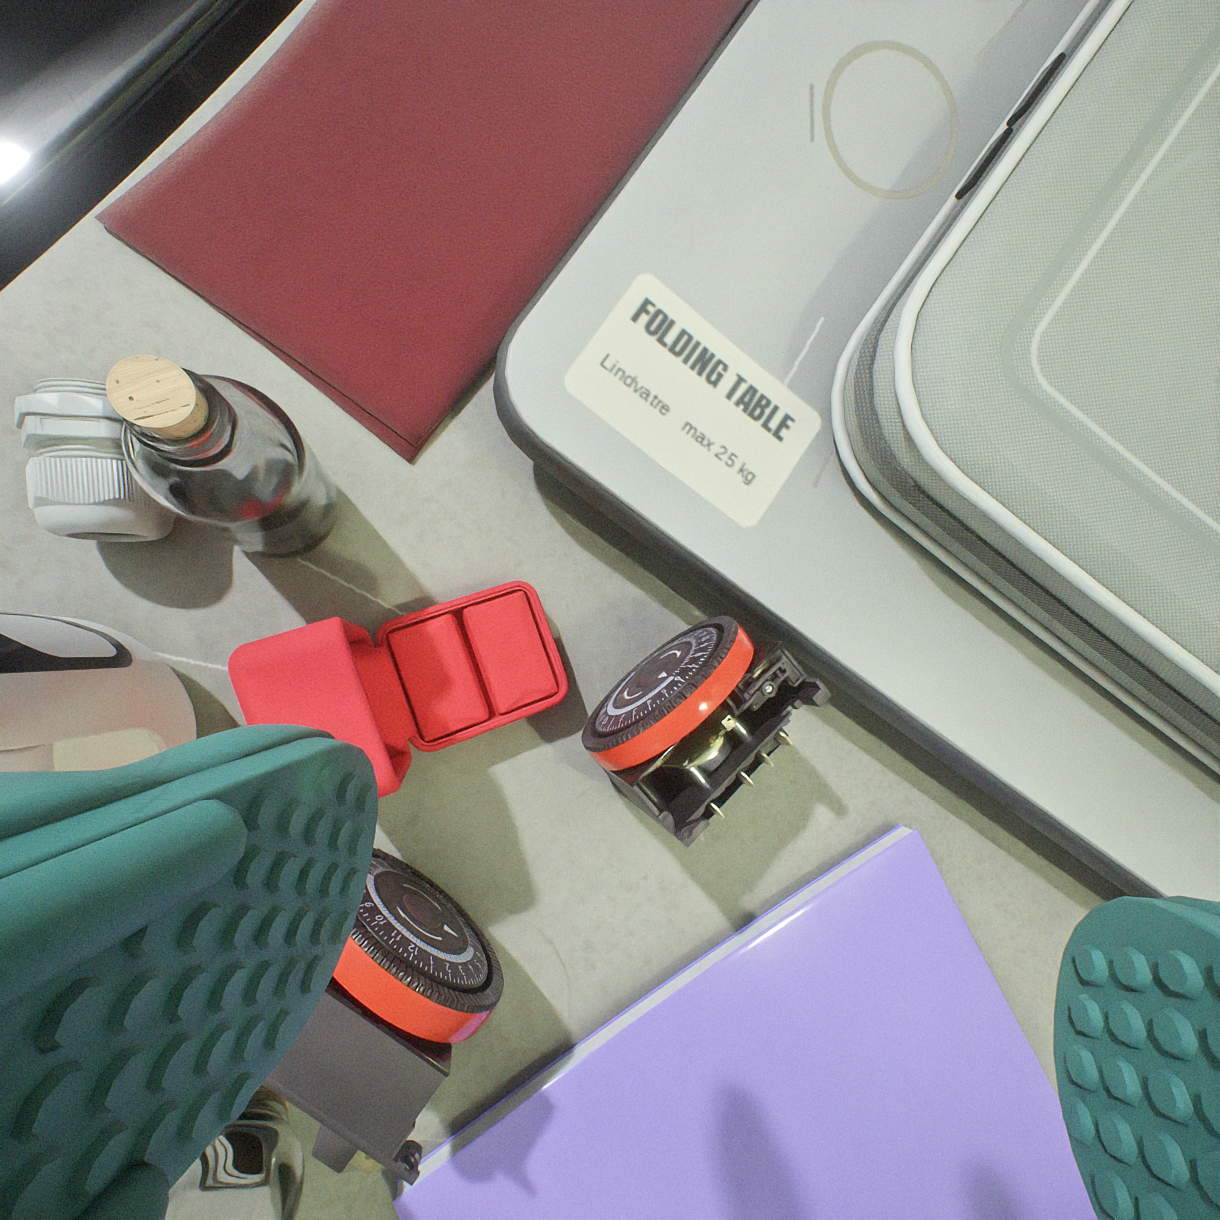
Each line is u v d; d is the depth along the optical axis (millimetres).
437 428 253
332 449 244
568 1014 247
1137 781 266
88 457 199
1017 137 238
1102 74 230
